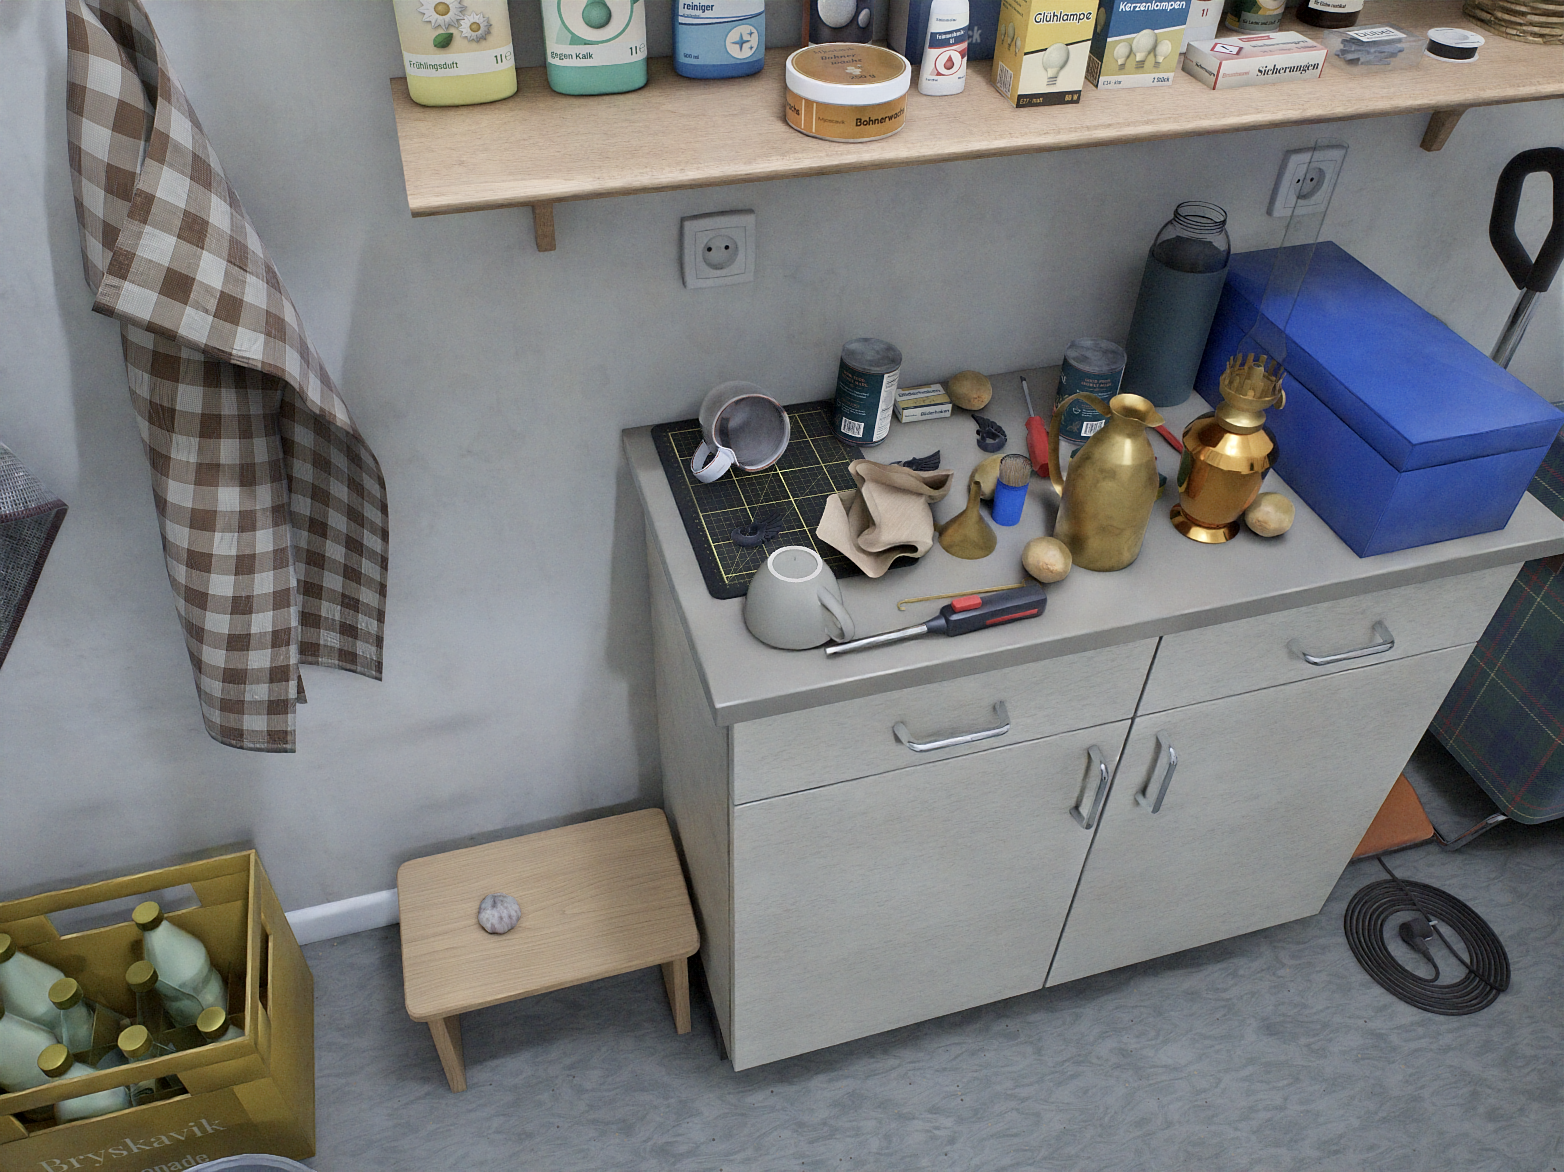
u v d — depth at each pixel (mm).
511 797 1774
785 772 1195
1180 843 1526
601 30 1023
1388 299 1342
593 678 1658
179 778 1564
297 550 1383
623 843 1703
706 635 1135
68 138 984
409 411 1306
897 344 1431
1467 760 1951
